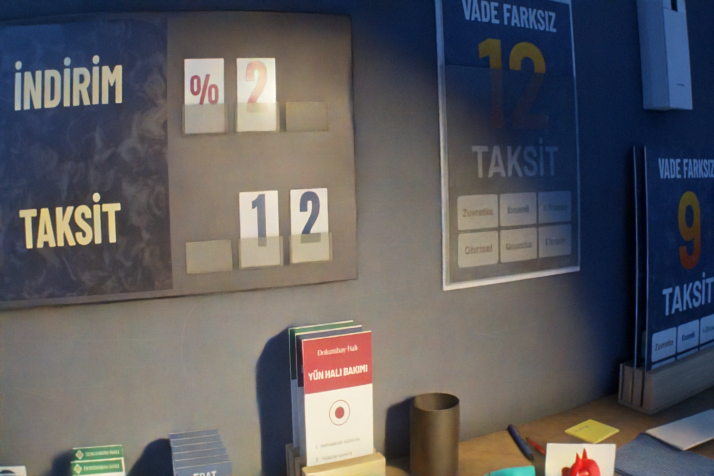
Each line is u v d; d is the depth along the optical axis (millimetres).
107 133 800
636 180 1091
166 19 824
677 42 1136
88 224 795
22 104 750
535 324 1107
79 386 810
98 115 794
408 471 953
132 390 841
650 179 1067
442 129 1010
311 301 941
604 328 1180
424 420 905
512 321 1085
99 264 803
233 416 901
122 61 803
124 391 837
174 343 864
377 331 984
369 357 835
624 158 1184
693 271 1128
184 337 869
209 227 862
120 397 835
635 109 1194
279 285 904
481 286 1056
